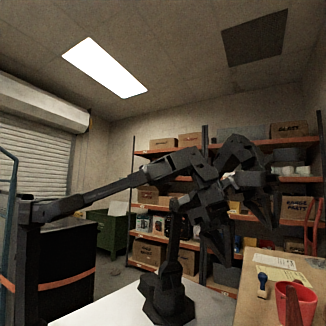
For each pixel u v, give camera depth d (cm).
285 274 69.8
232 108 260.2
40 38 167.4
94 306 61.4
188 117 298.0
